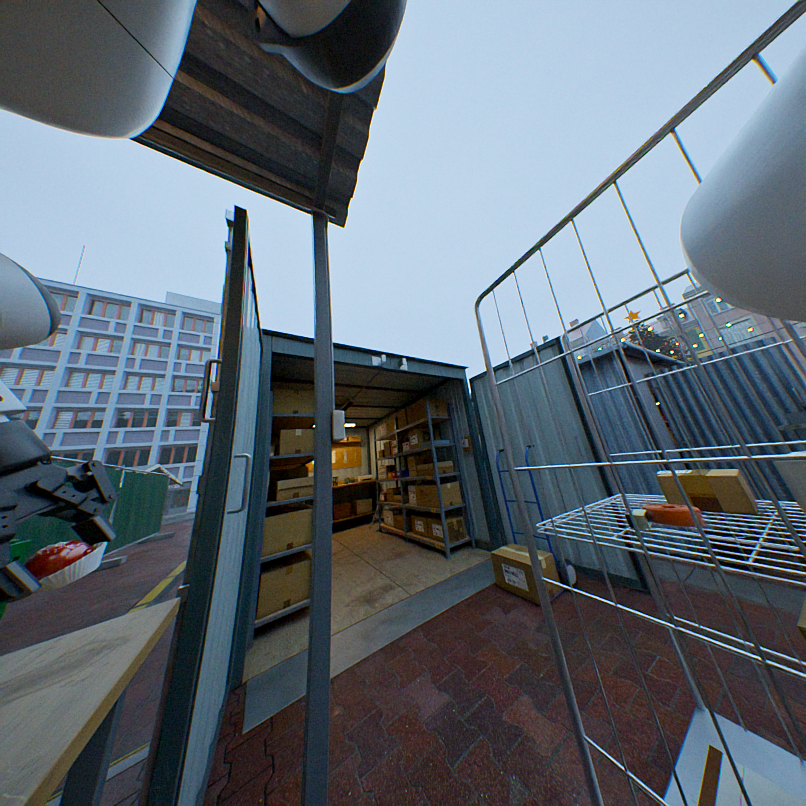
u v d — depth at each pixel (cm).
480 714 110.8
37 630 274.6
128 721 138.7
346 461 586.2
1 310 22.3
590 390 296.2
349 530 480.0
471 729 105.7
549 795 85.7
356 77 18.9
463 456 329.5
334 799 91.5
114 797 105.9
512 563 195.6
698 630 147.1
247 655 168.2
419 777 93.4
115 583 391.7
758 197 8.9
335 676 140.3
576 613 166.7
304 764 61.5
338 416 85.3
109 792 108.0
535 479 248.8
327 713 64.2
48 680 34.8
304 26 16.7
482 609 179.7
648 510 66.6
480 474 294.2
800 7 41.7
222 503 70.4
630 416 265.7
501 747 98.8
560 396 233.8
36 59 15.6
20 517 26.8
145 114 19.7
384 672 137.7
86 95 17.3
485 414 301.7
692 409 288.4
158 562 478.6
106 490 33.2
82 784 41.2
